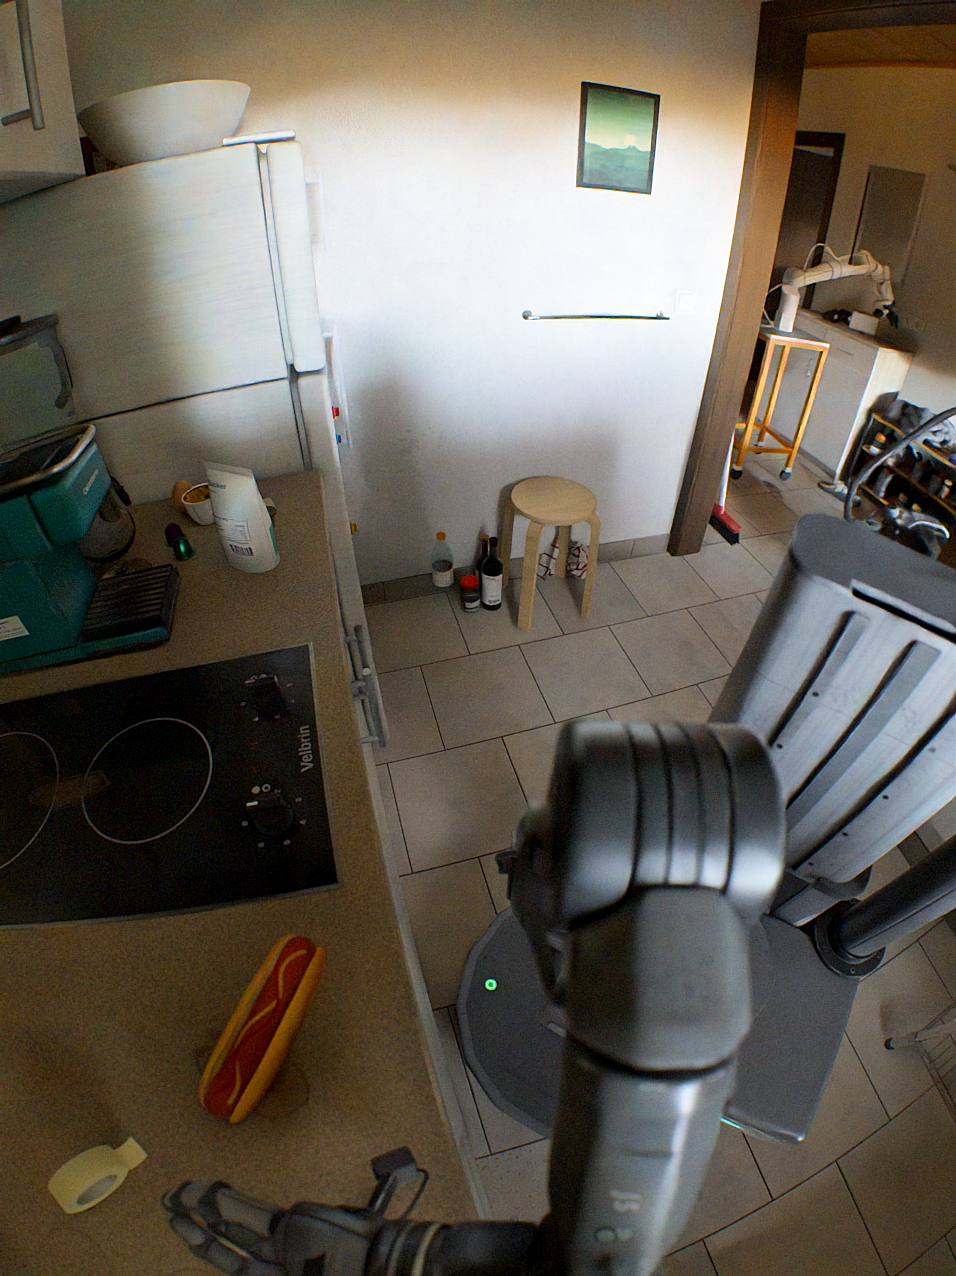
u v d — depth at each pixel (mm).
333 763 494
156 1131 249
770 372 3101
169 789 458
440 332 1431
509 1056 783
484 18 869
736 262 1434
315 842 430
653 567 2192
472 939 1157
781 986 411
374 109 980
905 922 344
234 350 747
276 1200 227
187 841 421
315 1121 272
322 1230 158
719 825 170
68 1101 250
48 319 523
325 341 1356
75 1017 299
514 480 1843
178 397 765
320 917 386
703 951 153
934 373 2248
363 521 1783
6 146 308
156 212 572
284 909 389
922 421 2198
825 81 2066
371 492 1719
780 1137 311
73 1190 176
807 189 2997
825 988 402
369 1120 276
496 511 1910
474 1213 231
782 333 2280
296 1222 162
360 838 439
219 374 763
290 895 395
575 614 1981
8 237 508
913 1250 492
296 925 380
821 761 343
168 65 764
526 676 1763
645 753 189
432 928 1175
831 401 2692
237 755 491
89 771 464
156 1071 282
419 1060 309
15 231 507
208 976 342
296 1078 293
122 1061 282
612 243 1361
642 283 1467
